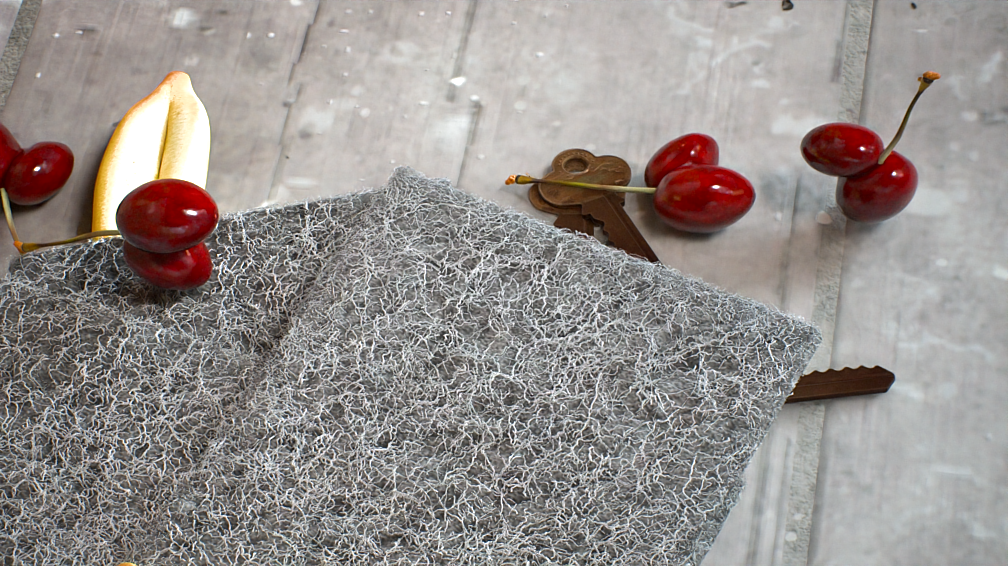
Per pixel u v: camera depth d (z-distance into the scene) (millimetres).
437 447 685
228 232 743
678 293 699
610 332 695
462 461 682
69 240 739
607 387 687
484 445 683
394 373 695
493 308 702
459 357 695
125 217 713
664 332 693
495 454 681
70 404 711
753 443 677
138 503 694
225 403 706
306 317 706
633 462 675
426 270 709
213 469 687
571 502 673
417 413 689
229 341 723
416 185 722
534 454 680
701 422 681
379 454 684
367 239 714
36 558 690
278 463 687
